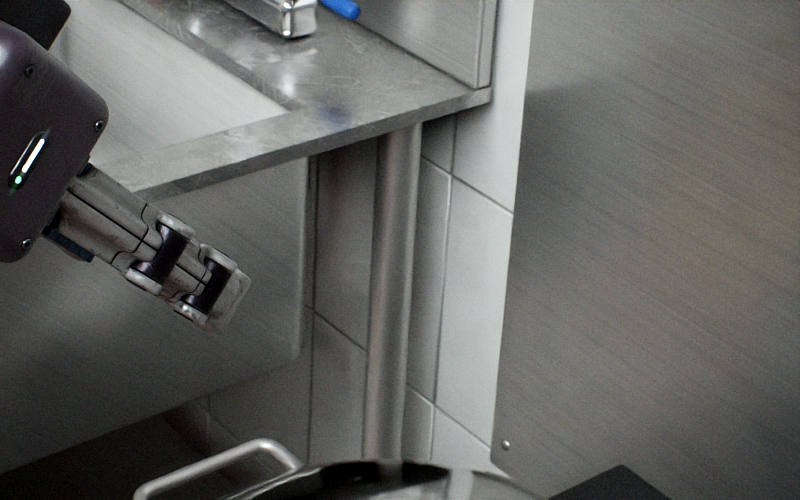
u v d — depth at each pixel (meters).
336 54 1.532
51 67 0.511
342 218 1.751
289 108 1.459
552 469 1.575
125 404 1.438
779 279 1.288
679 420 1.419
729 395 1.365
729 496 1.397
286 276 1.491
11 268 1.308
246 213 1.431
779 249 1.280
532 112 1.460
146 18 1.617
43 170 0.526
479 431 1.662
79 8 1.715
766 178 1.271
